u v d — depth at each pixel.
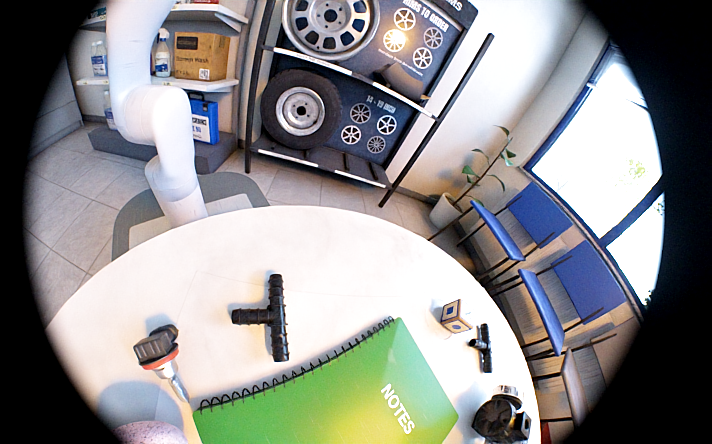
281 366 0.103
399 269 0.225
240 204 0.442
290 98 0.786
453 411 0.090
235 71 0.710
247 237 0.174
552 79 0.592
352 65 0.794
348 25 0.502
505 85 0.771
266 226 0.194
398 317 0.160
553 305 0.508
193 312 0.101
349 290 0.177
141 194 0.315
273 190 0.958
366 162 1.258
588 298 0.312
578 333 0.310
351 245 0.225
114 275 0.077
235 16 0.425
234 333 0.106
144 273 0.096
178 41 0.384
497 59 0.655
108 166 0.510
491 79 0.765
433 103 0.949
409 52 0.725
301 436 0.061
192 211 0.266
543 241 0.637
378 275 0.205
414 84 0.684
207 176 0.469
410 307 0.186
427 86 0.869
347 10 0.460
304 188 1.078
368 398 0.094
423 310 0.188
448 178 1.429
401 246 0.261
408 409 0.091
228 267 0.143
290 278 0.162
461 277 0.262
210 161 0.783
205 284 0.122
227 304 0.120
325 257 0.197
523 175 0.924
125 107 0.099
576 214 0.543
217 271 0.135
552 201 0.627
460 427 0.082
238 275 0.142
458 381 0.125
